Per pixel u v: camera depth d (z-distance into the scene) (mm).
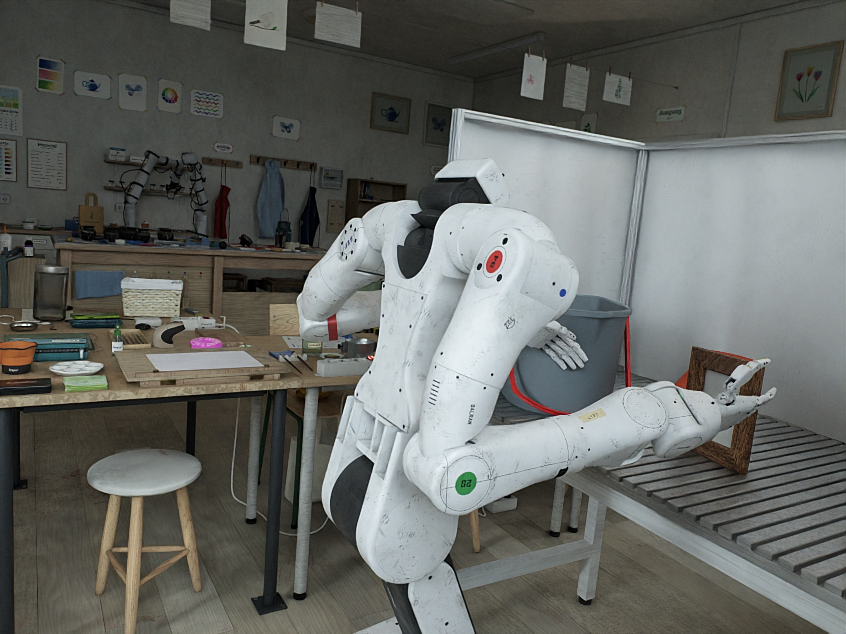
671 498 1121
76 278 4036
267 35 3786
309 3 5684
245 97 6741
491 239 810
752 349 1722
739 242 1767
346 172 7453
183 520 2000
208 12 3596
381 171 7676
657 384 966
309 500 2035
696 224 1884
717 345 1822
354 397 1093
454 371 764
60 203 6053
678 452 955
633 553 2567
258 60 6744
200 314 2752
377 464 957
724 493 1153
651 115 5819
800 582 907
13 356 1707
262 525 2539
